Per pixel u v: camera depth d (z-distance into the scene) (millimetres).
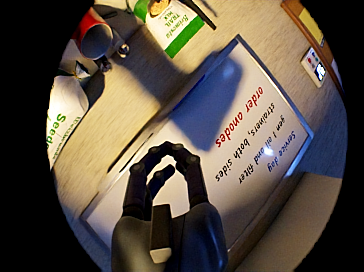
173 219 110
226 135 430
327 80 510
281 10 504
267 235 423
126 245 98
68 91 256
